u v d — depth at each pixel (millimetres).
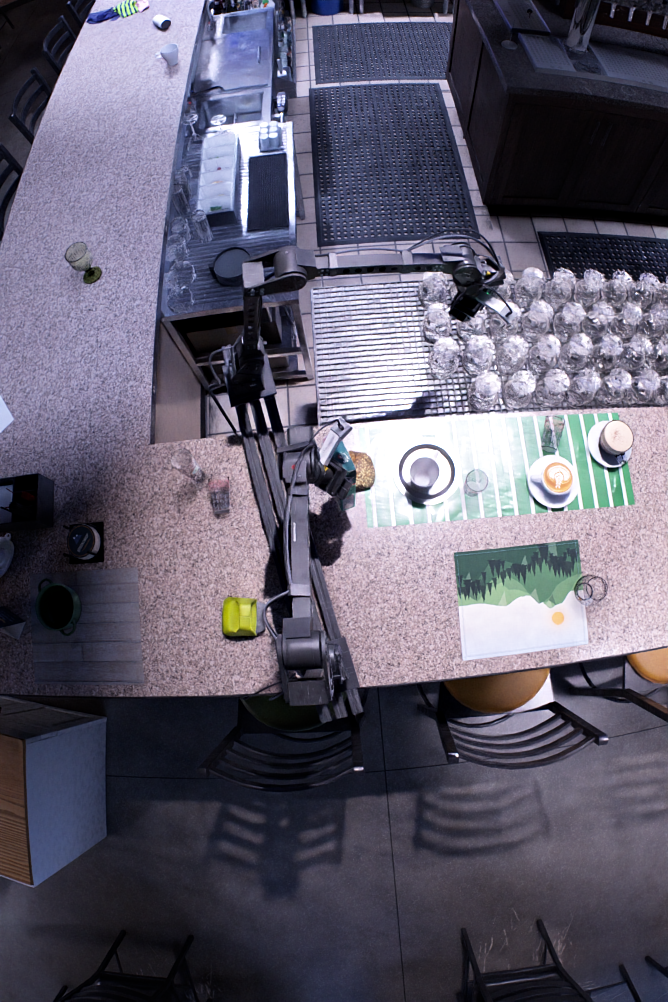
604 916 2366
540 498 1662
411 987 2310
